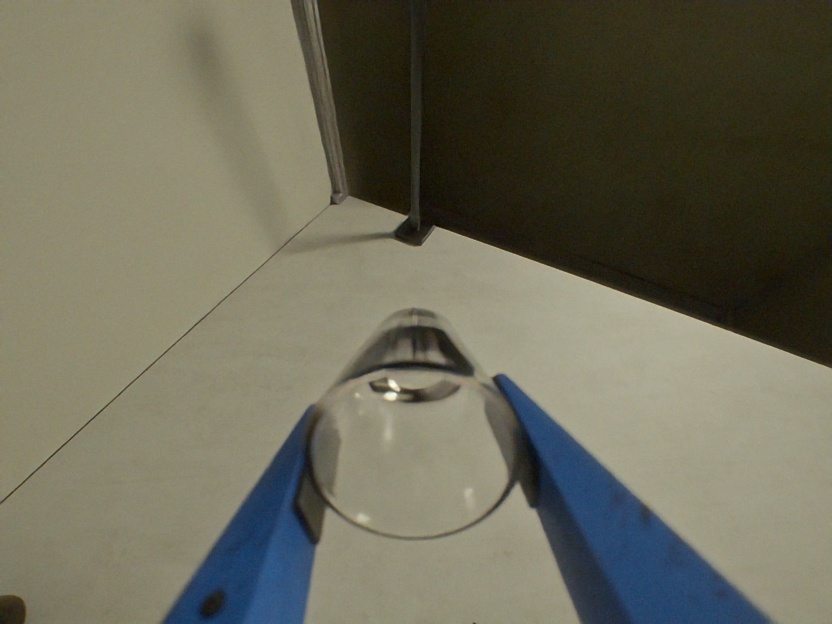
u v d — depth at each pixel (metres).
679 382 0.458
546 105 1.057
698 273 1.196
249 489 0.374
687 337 0.503
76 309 0.357
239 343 0.488
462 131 1.262
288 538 0.065
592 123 1.029
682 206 1.067
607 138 1.037
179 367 0.464
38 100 0.271
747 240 1.041
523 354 0.483
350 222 0.656
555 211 1.307
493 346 0.490
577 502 0.057
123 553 0.337
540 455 0.068
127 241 0.376
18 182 0.280
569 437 0.071
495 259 0.598
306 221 0.644
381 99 1.017
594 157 1.096
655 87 0.892
